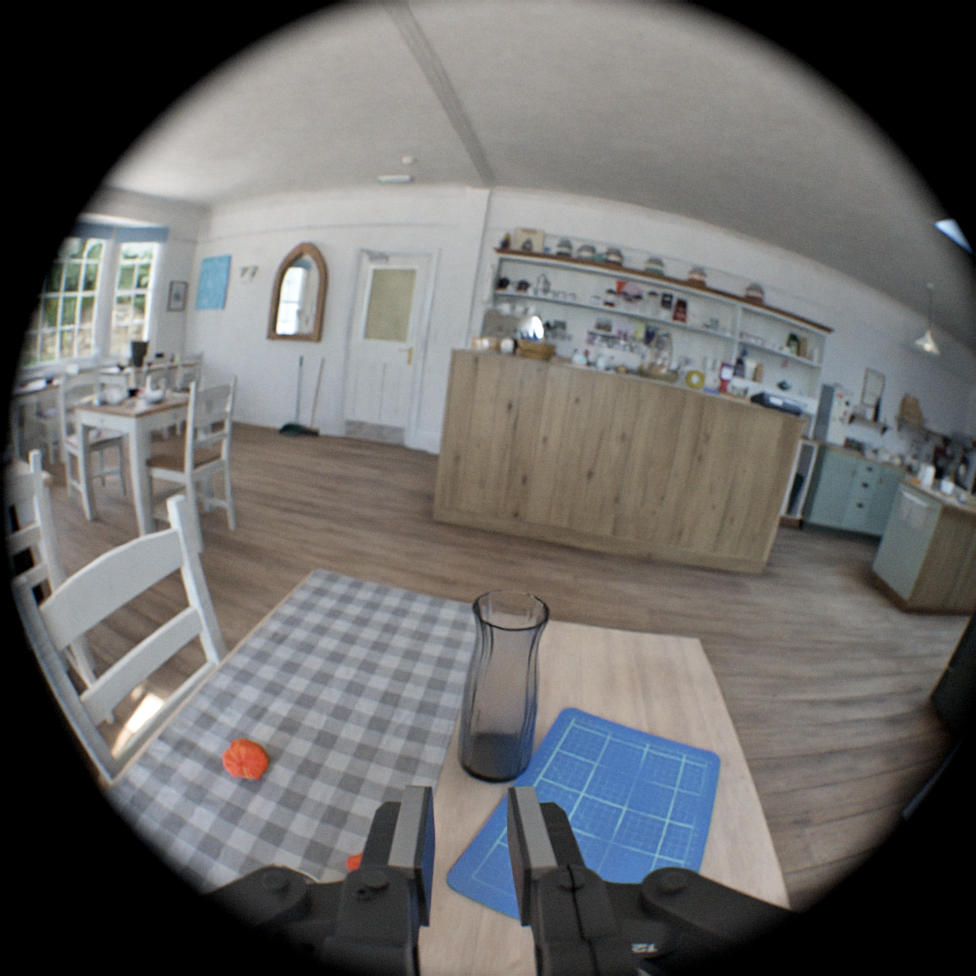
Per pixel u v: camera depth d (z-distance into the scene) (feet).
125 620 4.407
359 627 2.088
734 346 12.729
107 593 1.395
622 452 9.027
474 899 0.885
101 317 11.167
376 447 15.077
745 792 1.310
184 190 10.582
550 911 0.171
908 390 12.771
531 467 9.316
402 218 13.433
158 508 7.746
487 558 8.569
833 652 6.361
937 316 10.570
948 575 7.347
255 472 10.922
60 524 5.835
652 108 6.184
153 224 11.303
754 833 1.107
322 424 15.718
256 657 1.688
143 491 6.027
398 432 15.575
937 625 7.190
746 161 7.153
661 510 9.267
